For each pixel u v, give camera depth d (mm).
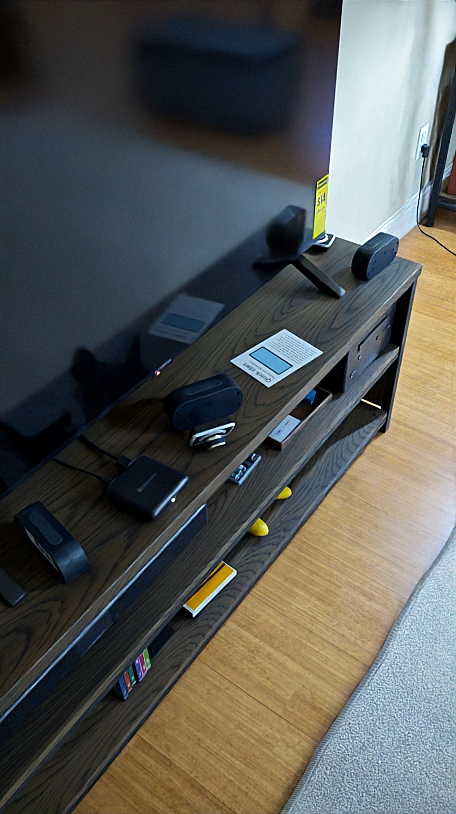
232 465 1141
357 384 1596
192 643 1380
